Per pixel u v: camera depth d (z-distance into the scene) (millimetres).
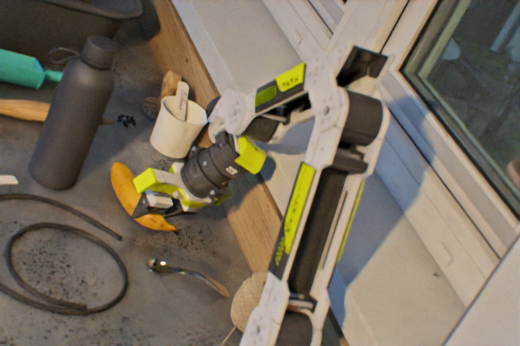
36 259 1263
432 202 1329
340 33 1603
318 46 1656
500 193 1266
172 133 1599
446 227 1295
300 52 1705
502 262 1053
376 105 1073
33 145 1478
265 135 1294
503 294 1044
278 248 1109
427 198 1340
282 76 1186
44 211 1354
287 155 1430
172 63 1838
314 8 1731
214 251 1452
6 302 1174
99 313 1229
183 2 1809
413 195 1366
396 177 1407
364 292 1211
